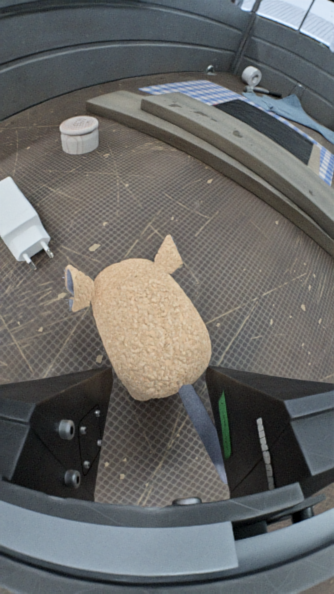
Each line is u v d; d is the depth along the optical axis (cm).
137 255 19.8
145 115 26.8
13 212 15.4
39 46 18.0
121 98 28.7
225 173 26.8
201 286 20.0
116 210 21.3
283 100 57.0
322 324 21.4
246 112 40.0
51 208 20.0
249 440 6.2
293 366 18.9
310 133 48.5
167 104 25.6
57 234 19.1
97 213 20.8
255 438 5.8
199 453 14.7
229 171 26.2
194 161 27.1
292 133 41.5
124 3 18.3
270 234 24.5
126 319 10.8
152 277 12.2
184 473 13.9
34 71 22.0
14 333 15.2
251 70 51.7
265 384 6.7
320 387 5.2
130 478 13.1
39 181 21.1
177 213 22.7
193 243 21.6
